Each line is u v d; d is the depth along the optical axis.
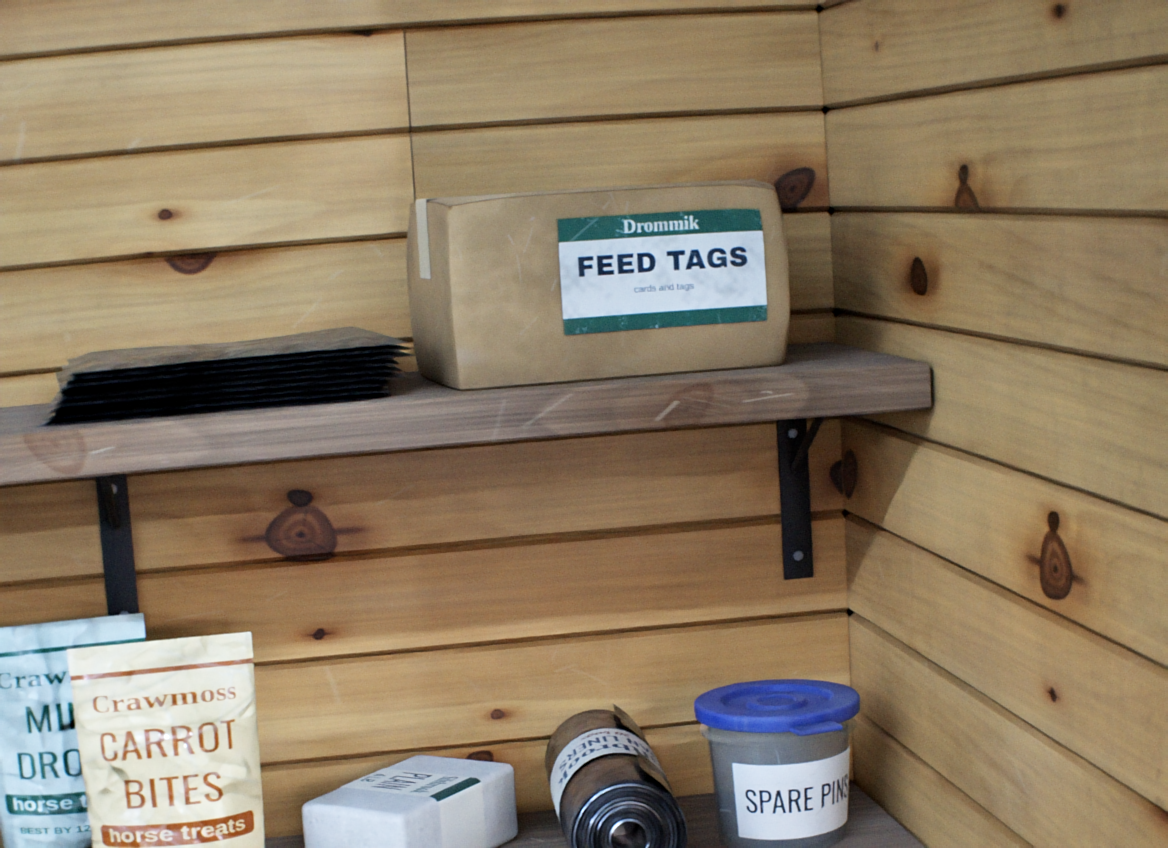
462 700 1.881
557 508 1.865
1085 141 1.285
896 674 1.790
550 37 1.796
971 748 1.613
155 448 1.539
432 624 1.866
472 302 1.593
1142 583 1.267
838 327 1.866
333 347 1.596
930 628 1.687
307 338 1.650
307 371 1.587
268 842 1.856
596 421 1.583
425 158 1.798
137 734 1.628
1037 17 1.336
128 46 1.749
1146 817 1.289
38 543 1.804
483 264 1.590
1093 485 1.330
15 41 1.731
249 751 1.652
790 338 1.871
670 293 1.626
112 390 1.573
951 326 1.570
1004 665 1.523
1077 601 1.374
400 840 1.682
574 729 1.835
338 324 1.811
